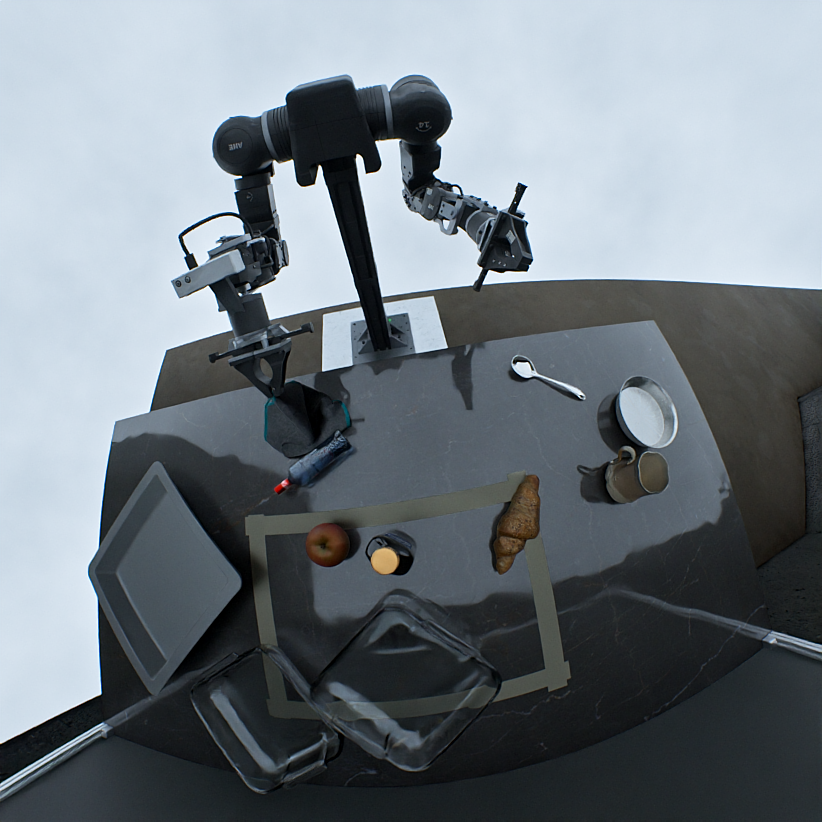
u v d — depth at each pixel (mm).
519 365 513
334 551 358
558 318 1521
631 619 304
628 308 1519
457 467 453
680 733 172
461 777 227
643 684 249
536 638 322
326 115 289
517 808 162
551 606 341
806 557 583
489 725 266
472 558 390
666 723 198
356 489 453
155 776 188
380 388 526
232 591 340
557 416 469
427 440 477
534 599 350
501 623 341
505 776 215
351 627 359
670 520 360
